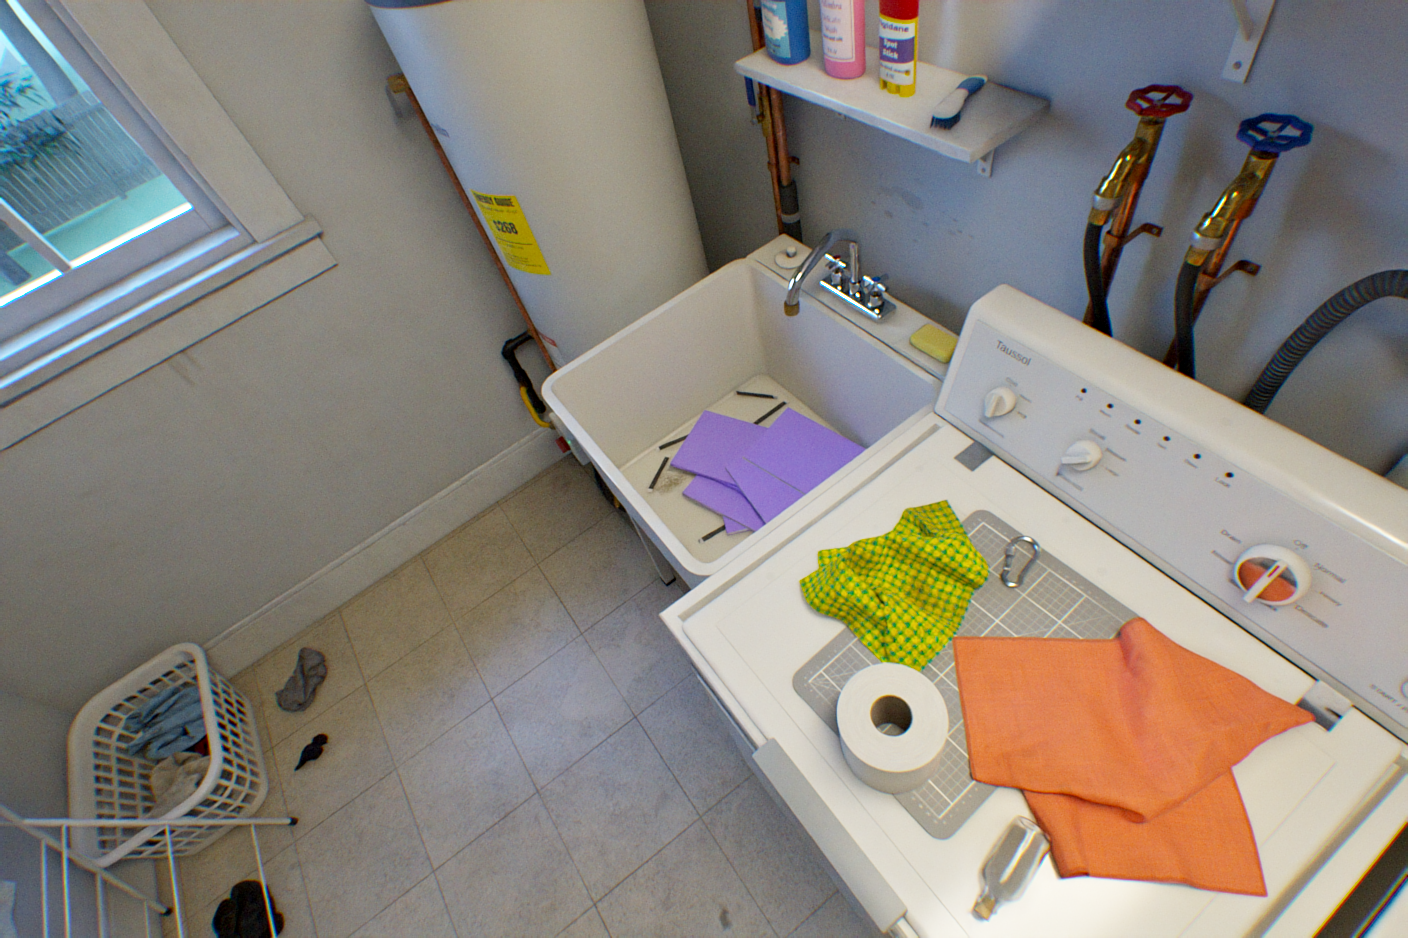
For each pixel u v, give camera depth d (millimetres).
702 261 1651
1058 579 849
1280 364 766
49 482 1563
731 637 900
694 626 922
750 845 1571
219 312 1546
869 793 754
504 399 2161
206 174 1381
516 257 1456
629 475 1611
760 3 1156
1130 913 643
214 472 1769
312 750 1923
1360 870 632
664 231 1462
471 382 2055
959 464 985
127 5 1177
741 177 1656
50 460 1538
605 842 1641
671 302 1454
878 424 1389
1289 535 712
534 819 1708
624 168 1313
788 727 817
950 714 782
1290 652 751
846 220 1410
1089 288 884
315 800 1859
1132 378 815
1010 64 908
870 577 890
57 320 1432
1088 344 860
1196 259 742
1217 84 723
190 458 1714
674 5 1467
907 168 1179
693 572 1050
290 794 1884
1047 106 891
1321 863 646
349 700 2024
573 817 1691
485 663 2003
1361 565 667
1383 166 645
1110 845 675
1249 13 645
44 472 1545
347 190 1564
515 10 1060
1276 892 630
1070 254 1004
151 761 1979
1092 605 821
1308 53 643
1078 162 908
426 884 1668
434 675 2015
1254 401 825
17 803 1616
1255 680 739
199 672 1867
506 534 2277
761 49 1164
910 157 1158
